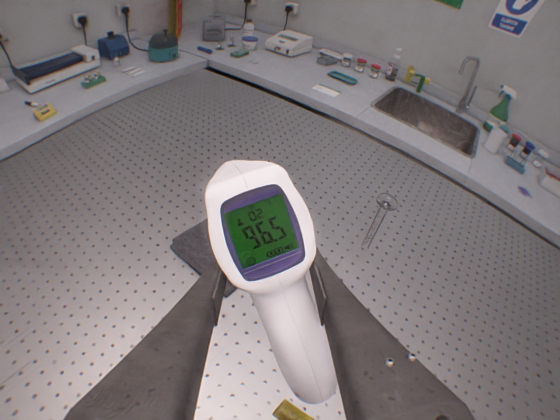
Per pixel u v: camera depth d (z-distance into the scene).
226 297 0.541
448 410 0.065
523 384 0.458
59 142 0.803
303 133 0.962
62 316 0.459
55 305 0.470
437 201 0.817
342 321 0.110
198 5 1.806
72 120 0.944
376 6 1.352
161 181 0.735
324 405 0.438
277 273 0.150
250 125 0.958
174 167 0.777
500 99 1.226
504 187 0.938
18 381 0.370
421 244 0.695
